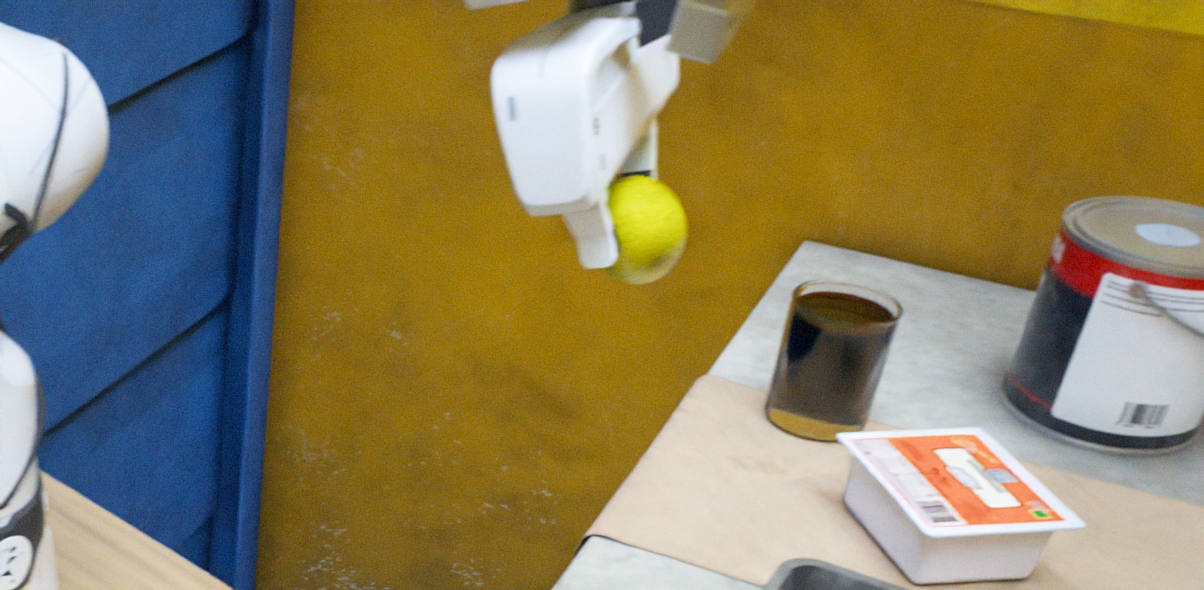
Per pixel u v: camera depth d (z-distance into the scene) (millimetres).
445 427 2061
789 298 1625
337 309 2053
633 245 914
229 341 2143
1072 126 1597
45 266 1688
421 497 2126
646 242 913
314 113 1944
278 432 2182
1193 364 1365
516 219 1890
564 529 2051
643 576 1218
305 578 2277
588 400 1954
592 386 1944
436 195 1921
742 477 1340
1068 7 1555
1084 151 1603
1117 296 1350
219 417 2188
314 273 2044
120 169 1760
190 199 1915
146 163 1803
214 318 2085
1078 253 1369
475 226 1917
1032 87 1597
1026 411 1439
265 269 2036
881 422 1430
